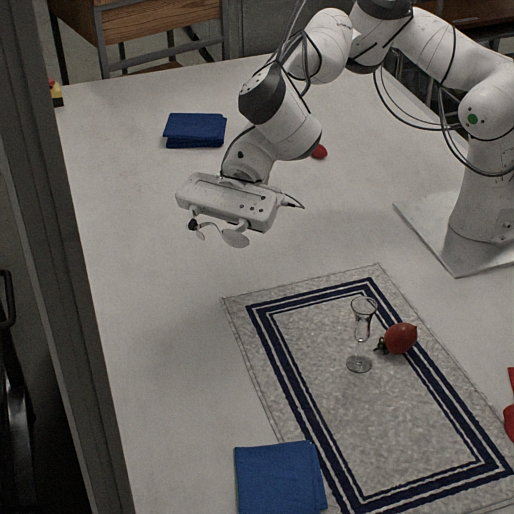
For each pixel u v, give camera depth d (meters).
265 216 1.386
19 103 0.539
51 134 0.551
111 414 0.744
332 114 2.306
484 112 1.528
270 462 1.293
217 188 1.448
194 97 2.419
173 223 1.872
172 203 1.942
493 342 1.521
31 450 2.012
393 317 1.580
